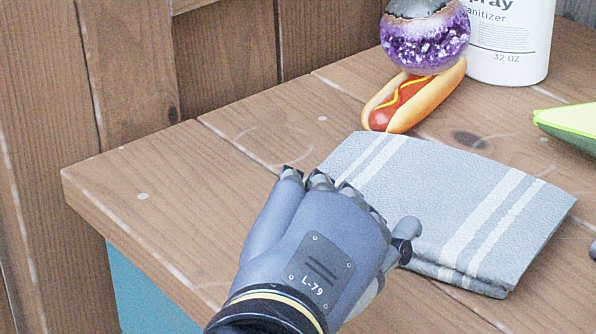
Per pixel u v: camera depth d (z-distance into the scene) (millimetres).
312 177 634
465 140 878
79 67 901
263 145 884
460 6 890
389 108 870
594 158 847
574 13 1119
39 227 946
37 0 849
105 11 893
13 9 840
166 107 979
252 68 1087
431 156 812
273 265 543
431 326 682
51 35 871
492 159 851
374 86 966
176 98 982
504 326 680
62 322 1012
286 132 901
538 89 952
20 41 855
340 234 569
